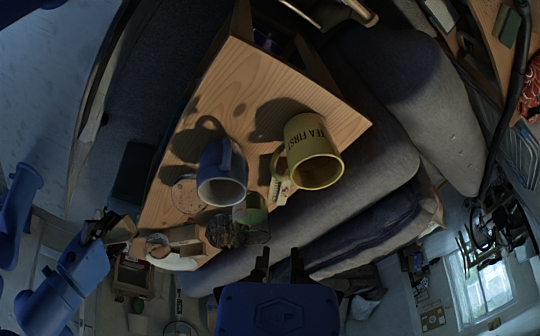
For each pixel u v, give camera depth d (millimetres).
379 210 518
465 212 2594
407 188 490
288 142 378
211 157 380
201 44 869
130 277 2236
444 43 788
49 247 2492
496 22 260
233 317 165
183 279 1163
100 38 274
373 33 539
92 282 315
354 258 533
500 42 299
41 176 490
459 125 461
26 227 1435
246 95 359
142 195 1062
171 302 2356
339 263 571
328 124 416
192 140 417
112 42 531
